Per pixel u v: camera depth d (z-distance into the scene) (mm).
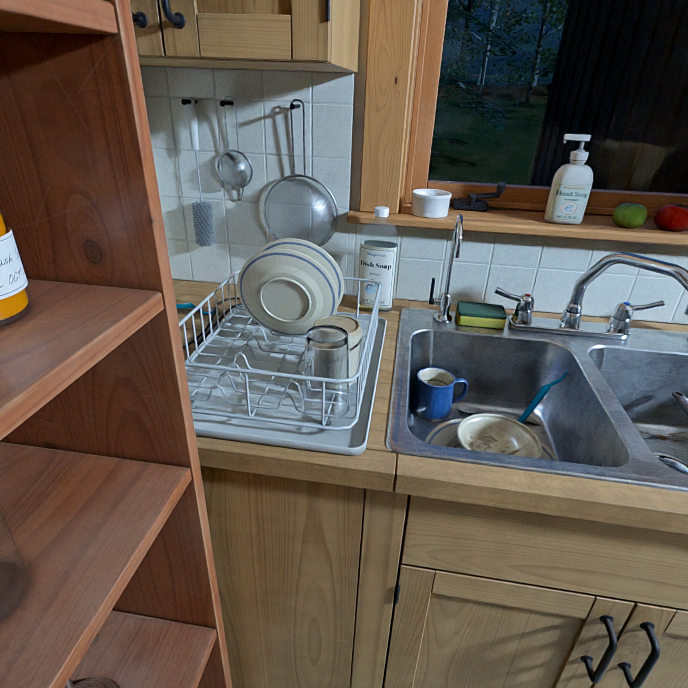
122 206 463
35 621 437
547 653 803
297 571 794
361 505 698
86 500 565
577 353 950
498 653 824
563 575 700
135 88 417
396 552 734
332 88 984
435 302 1054
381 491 679
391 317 1082
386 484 647
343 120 1009
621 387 1016
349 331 736
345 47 797
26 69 417
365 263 1047
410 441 691
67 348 385
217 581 843
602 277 1079
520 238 1067
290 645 903
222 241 1183
